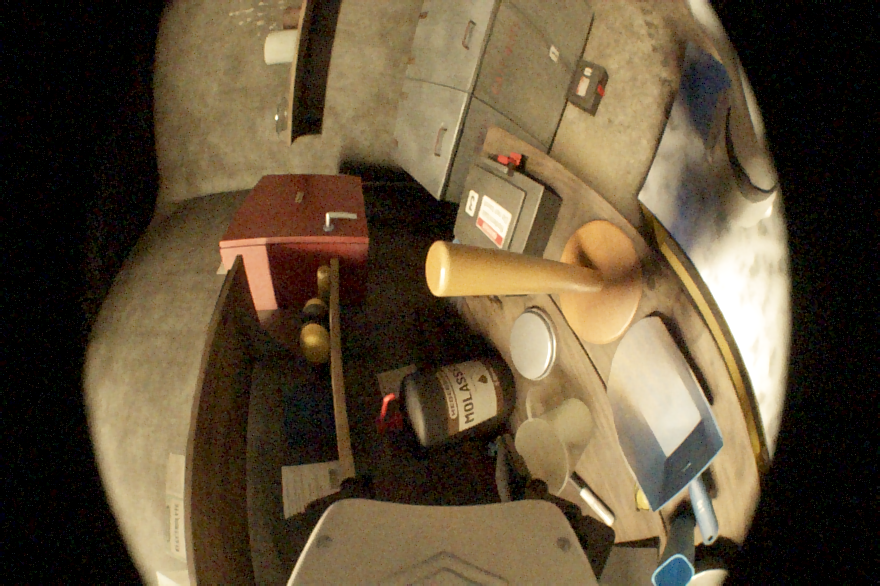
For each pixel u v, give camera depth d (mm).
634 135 608
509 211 385
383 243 1108
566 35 634
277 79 769
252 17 429
